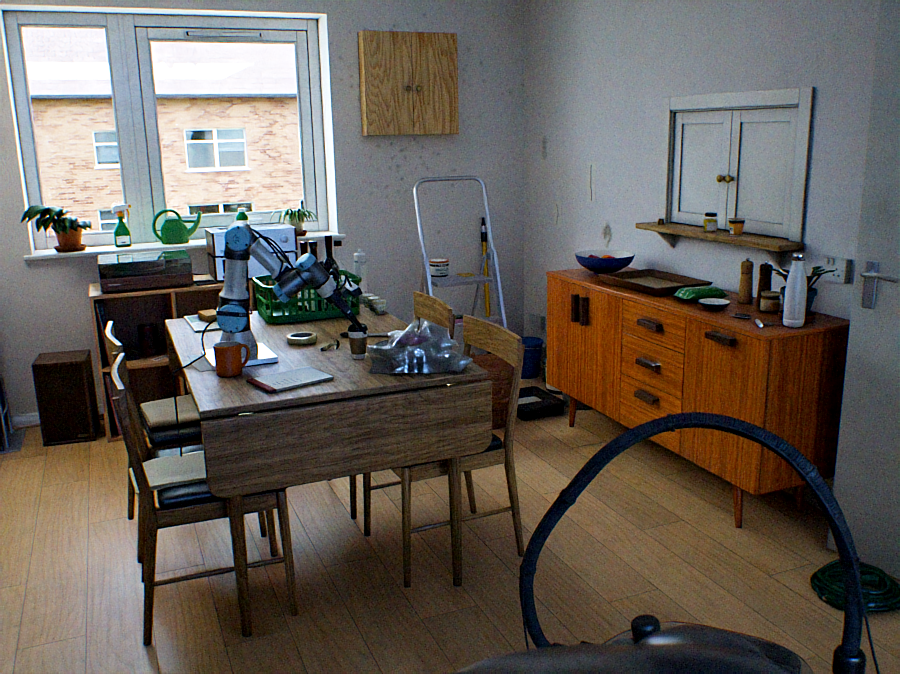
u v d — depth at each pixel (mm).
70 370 4006
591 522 3157
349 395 2355
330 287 2560
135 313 4362
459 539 2691
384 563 2886
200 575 2454
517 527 2876
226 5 4276
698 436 3145
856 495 2779
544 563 2864
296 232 4293
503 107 4997
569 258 4755
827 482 3157
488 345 2955
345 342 2895
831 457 3006
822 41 2945
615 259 3847
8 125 4012
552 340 4125
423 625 2516
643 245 4082
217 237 4143
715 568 2806
